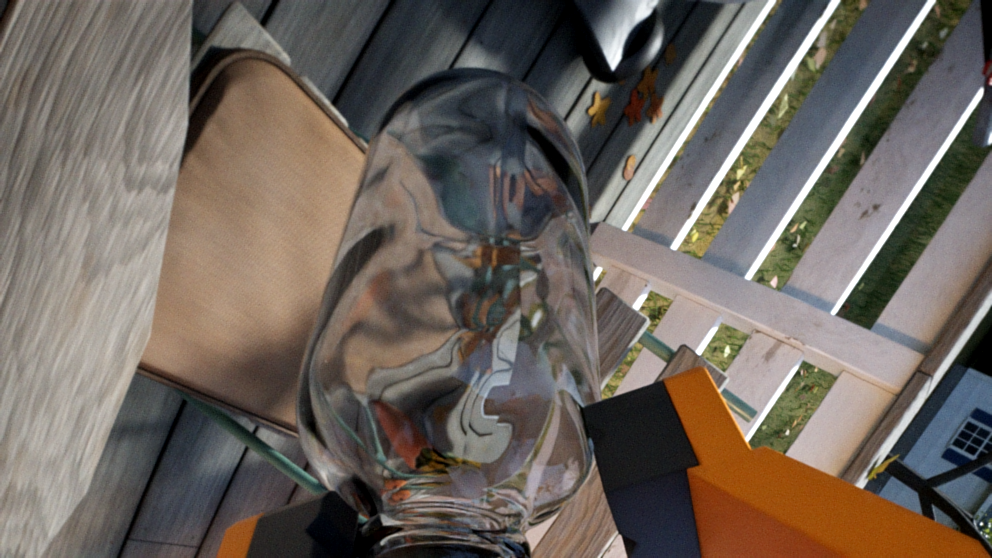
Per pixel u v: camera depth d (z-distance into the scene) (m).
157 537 1.045
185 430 0.973
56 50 0.199
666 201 1.390
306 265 0.522
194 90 0.391
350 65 0.825
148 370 0.483
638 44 1.016
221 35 0.401
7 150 0.206
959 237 1.077
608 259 1.420
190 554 1.120
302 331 0.559
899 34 1.163
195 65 0.401
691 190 1.362
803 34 1.268
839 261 1.182
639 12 0.982
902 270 5.247
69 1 0.193
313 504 0.063
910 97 1.142
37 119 0.208
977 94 1.082
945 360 1.039
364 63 0.837
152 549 1.050
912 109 1.138
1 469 0.271
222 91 0.398
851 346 1.127
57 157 0.221
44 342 0.257
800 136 1.248
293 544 0.059
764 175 1.279
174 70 0.233
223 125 0.410
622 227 1.520
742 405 0.671
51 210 0.230
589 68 1.071
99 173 0.236
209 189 0.429
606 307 0.649
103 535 0.961
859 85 1.196
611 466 0.053
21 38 0.189
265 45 0.426
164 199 0.262
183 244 0.437
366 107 0.882
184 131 0.251
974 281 1.058
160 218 0.265
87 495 0.903
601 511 0.670
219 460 1.056
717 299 1.270
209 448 1.027
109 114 0.226
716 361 3.530
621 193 1.436
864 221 1.165
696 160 1.364
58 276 0.246
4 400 0.256
